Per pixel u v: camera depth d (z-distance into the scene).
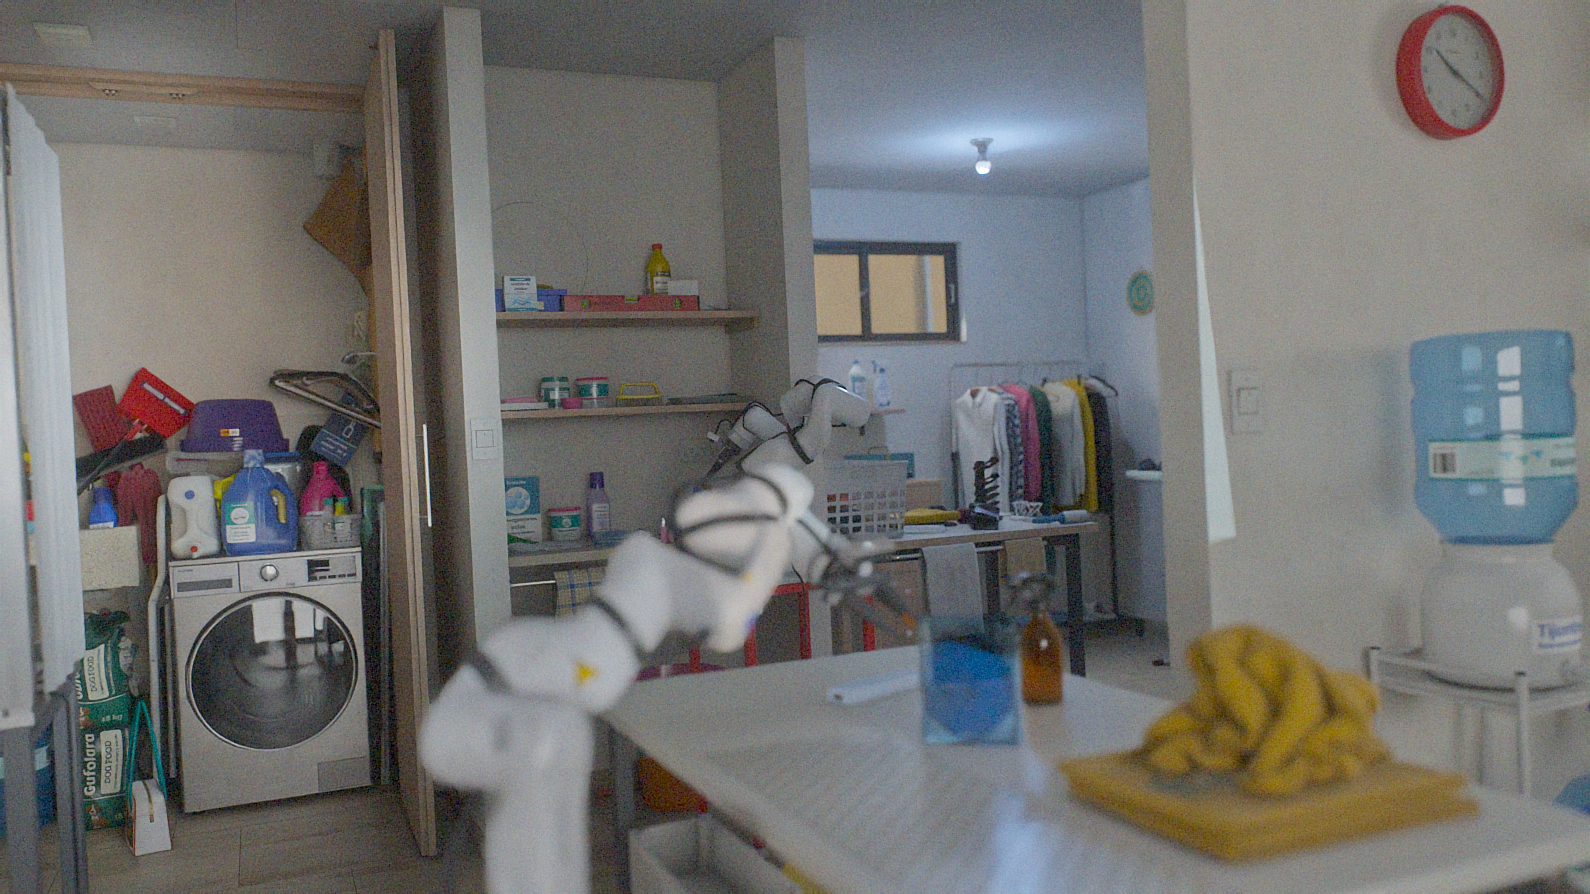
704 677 2.174
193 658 4.047
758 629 4.225
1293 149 2.359
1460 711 2.531
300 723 4.180
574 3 3.482
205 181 4.730
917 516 4.467
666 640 4.247
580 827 1.207
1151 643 6.341
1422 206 2.495
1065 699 1.877
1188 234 2.281
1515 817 1.263
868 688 1.925
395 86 3.532
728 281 4.323
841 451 6.380
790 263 3.872
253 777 4.161
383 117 3.530
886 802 1.407
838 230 6.379
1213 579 2.276
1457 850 1.179
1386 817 1.223
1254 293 2.319
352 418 4.395
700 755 1.652
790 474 1.724
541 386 4.001
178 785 4.494
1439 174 2.514
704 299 4.308
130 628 4.614
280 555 4.191
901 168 5.953
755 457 3.375
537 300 3.826
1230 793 1.265
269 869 3.543
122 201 4.619
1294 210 2.359
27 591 2.143
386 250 3.657
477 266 3.488
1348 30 2.416
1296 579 2.357
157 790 3.815
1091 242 6.924
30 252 2.280
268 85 4.058
